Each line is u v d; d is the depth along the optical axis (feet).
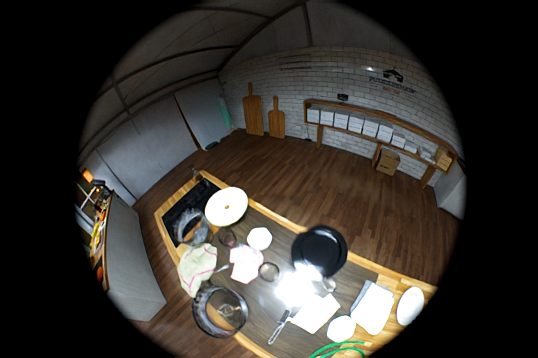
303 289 1.439
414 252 2.989
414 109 3.497
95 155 4.034
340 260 0.893
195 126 10.725
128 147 6.483
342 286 1.338
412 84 2.755
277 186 6.994
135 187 7.924
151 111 7.032
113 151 5.400
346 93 5.762
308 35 4.442
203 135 11.598
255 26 4.919
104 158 4.801
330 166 7.445
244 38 6.166
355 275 1.391
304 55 5.405
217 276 1.700
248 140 11.404
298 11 3.279
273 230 2.173
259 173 7.956
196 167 9.835
